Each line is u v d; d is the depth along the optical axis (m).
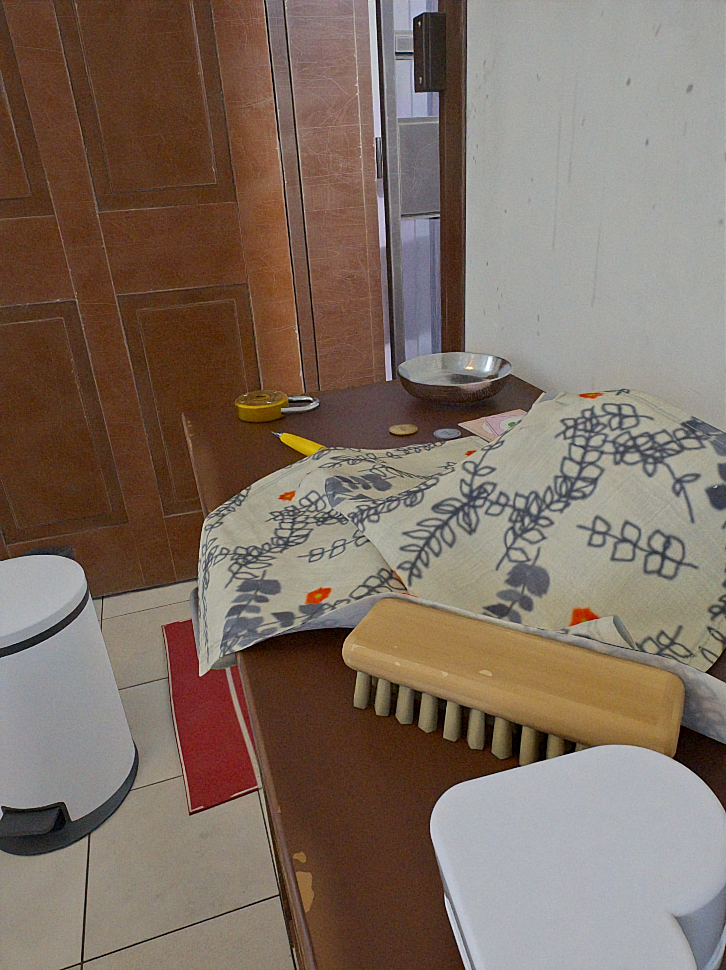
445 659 0.267
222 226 1.573
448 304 0.840
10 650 1.057
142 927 1.061
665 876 0.159
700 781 0.177
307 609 0.358
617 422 0.362
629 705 0.239
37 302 1.533
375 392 0.690
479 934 0.156
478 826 0.178
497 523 0.366
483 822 0.179
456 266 0.799
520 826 0.176
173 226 1.546
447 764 0.266
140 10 1.374
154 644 1.690
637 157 0.492
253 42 1.445
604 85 0.511
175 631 1.722
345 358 1.821
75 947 1.040
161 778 1.317
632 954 0.147
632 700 0.241
